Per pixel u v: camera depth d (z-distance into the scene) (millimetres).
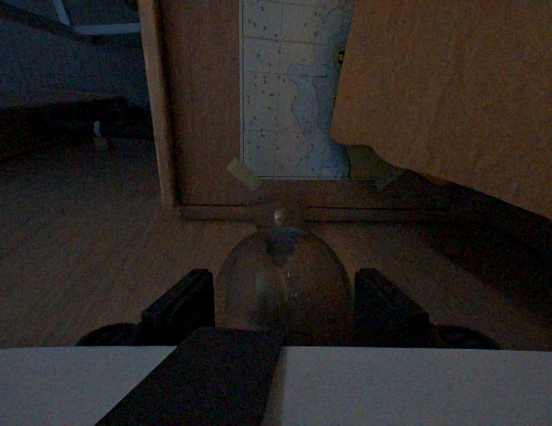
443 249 326
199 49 249
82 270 233
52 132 568
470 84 121
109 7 843
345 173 334
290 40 256
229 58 256
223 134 289
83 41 837
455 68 129
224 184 317
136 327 61
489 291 259
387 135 181
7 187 373
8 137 492
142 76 945
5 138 485
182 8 233
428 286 257
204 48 249
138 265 246
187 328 74
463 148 125
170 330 64
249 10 240
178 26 238
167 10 232
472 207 393
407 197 367
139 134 580
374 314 77
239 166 308
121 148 627
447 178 134
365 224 371
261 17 244
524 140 100
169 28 238
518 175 102
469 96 119
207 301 94
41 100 649
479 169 117
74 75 914
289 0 241
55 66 894
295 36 255
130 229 302
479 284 268
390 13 181
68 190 383
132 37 888
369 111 211
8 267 228
